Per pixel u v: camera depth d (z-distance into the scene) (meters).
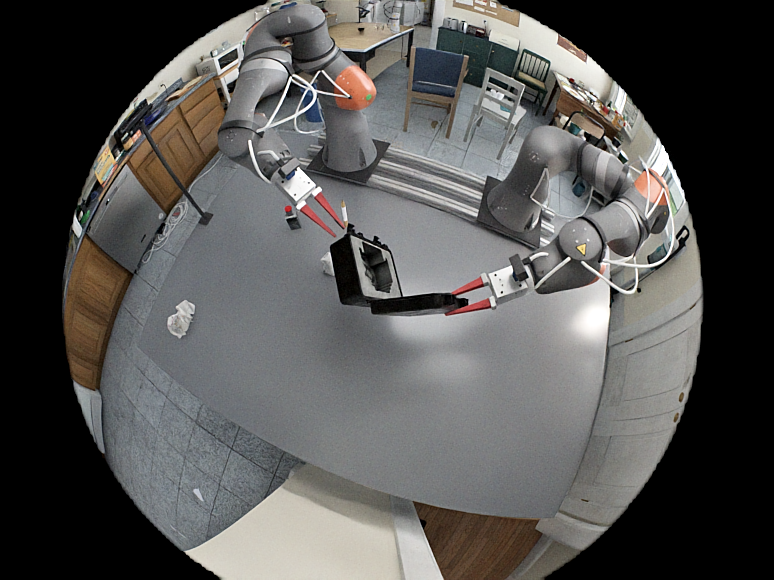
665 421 0.672
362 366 0.889
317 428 0.820
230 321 0.924
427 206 1.096
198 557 0.185
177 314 0.888
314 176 1.142
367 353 0.903
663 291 1.091
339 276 0.639
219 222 1.064
